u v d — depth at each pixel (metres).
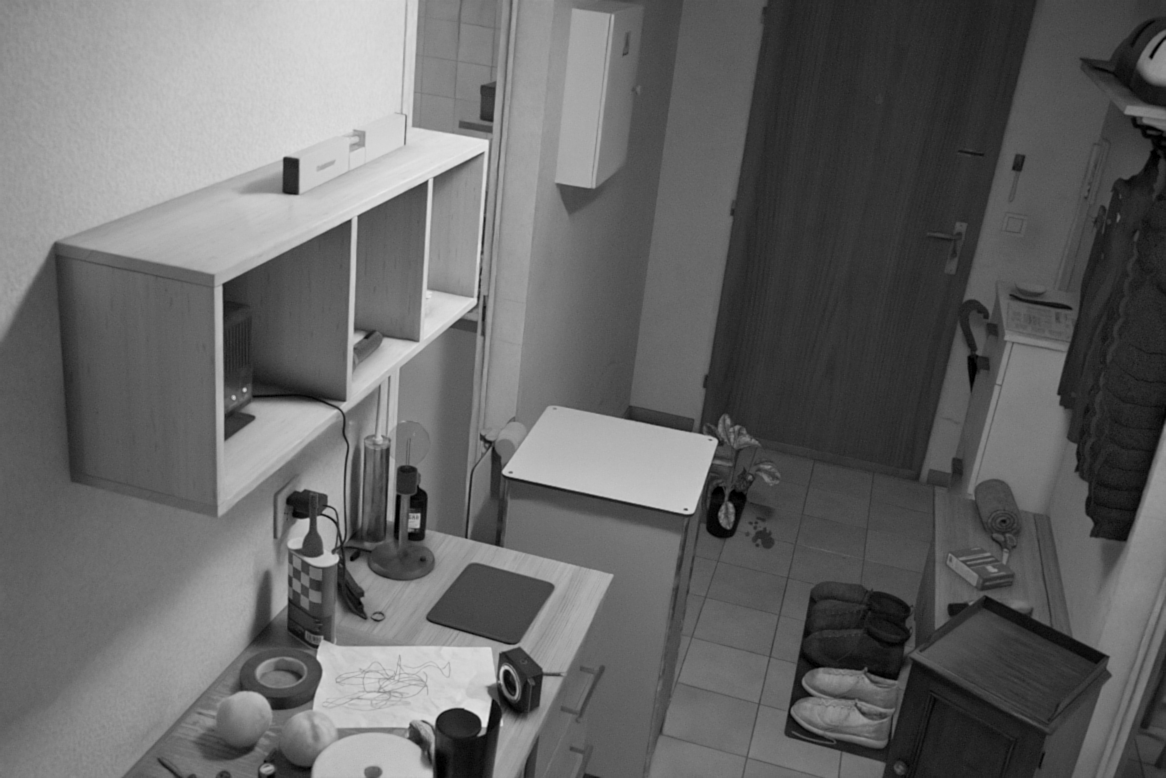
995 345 3.979
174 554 1.718
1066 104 4.346
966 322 4.469
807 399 4.988
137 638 1.667
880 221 4.651
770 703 3.505
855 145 4.574
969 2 4.294
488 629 2.122
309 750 1.721
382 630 2.090
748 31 4.549
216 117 1.595
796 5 4.452
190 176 1.563
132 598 1.633
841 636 3.649
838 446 5.025
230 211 1.508
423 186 1.847
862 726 3.339
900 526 4.615
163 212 1.472
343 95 1.945
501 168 3.115
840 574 4.230
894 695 3.471
